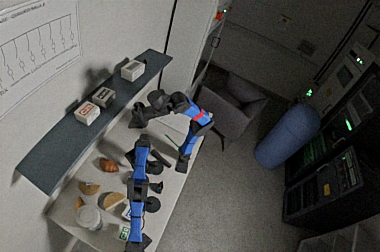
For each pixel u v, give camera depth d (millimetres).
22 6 302
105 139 1156
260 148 2472
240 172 2323
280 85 3591
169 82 1741
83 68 694
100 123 727
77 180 921
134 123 757
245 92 2420
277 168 2531
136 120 748
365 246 1044
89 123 701
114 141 1167
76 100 739
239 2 2762
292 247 1763
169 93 1837
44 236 748
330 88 2235
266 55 3272
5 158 428
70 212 793
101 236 773
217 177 2188
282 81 3515
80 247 1264
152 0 936
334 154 1682
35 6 340
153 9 1005
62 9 438
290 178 2253
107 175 1004
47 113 586
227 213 1908
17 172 497
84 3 513
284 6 2551
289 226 1950
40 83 495
